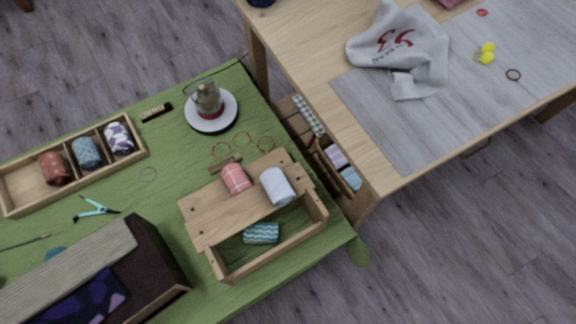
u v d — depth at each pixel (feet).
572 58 3.124
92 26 6.538
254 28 3.369
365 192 3.071
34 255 3.494
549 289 4.683
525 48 3.179
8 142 5.615
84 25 6.548
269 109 4.111
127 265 2.924
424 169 2.744
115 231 2.997
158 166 3.848
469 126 2.883
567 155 5.412
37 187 3.749
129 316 2.774
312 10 3.405
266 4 3.382
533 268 4.781
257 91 4.212
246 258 3.449
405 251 4.877
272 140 3.953
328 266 4.807
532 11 3.340
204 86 3.599
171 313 3.267
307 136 4.972
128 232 3.010
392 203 5.146
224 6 6.704
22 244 3.524
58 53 6.299
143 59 6.234
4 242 3.551
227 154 3.895
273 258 3.335
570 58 3.124
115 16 6.629
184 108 4.137
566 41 3.195
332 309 4.598
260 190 3.274
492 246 4.895
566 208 5.096
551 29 3.252
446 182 5.264
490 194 5.185
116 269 2.913
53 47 6.351
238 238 3.526
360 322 4.537
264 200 3.235
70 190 3.677
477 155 5.430
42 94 5.963
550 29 3.253
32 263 3.465
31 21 6.581
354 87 3.049
